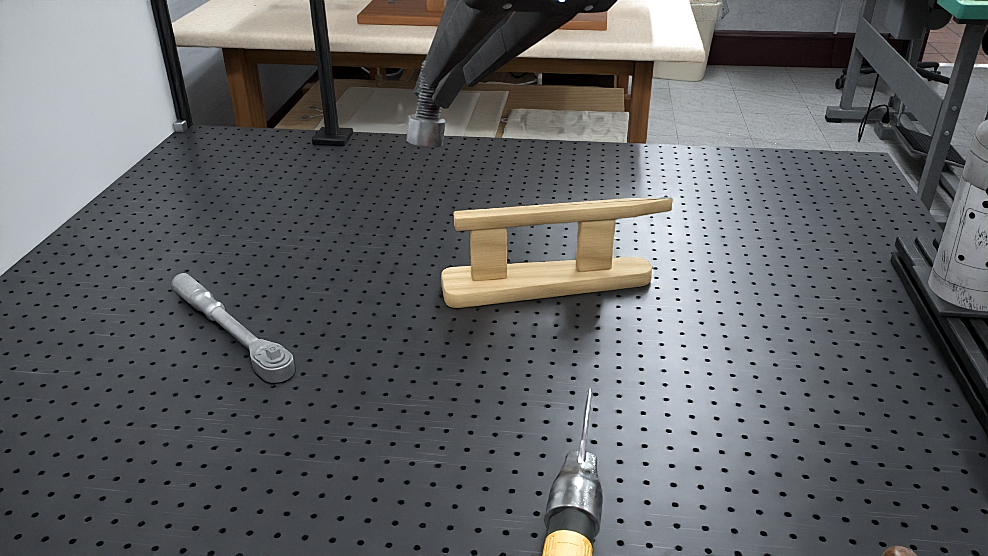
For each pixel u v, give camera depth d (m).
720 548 0.731
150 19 1.461
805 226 1.236
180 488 0.795
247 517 0.764
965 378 0.907
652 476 0.805
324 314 1.044
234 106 1.877
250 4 1.908
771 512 0.766
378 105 2.128
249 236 1.218
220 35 1.714
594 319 1.032
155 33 1.479
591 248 1.067
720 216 1.265
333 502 0.778
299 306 1.060
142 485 0.798
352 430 0.862
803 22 4.241
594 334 1.005
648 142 3.500
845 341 0.991
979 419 0.869
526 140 1.523
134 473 0.812
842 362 0.957
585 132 1.988
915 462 0.821
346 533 0.747
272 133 1.556
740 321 1.027
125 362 0.962
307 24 1.765
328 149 1.491
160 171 1.412
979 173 0.905
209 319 1.022
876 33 3.246
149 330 1.016
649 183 1.365
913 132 3.257
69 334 1.010
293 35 1.701
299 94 3.532
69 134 1.254
